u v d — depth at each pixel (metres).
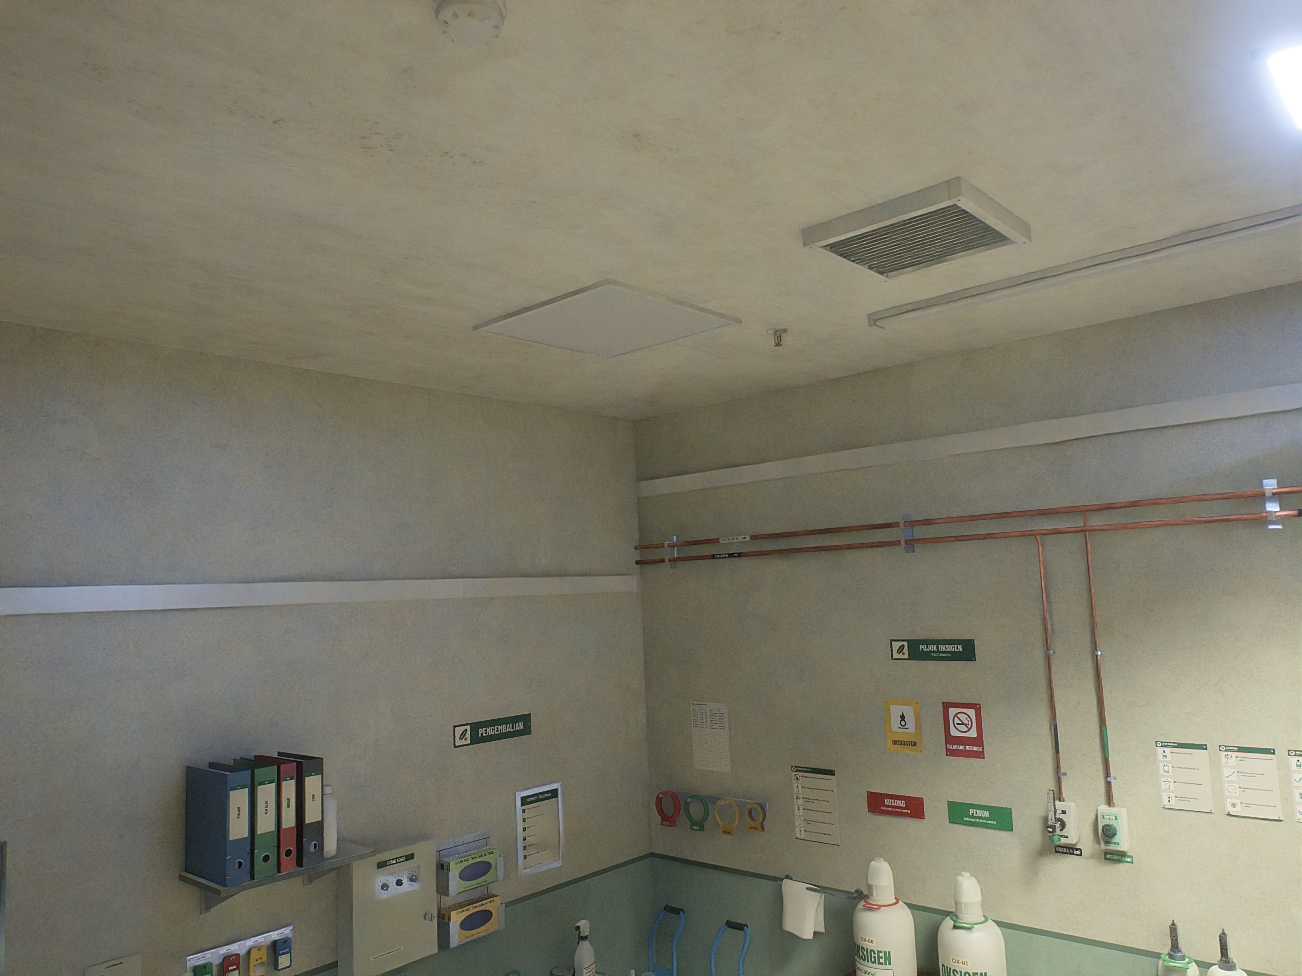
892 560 3.719
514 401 4.119
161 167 1.829
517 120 1.708
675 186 2.014
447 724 3.694
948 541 3.516
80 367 2.857
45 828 2.666
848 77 1.612
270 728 3.173
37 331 2.782
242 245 2.236
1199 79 1.668
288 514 3.299
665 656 4.470
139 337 2.937
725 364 3.613
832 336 3.275
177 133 1.703
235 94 1.583
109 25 1.384
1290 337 2.880
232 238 2.191
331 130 1.716
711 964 3.958
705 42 1.491
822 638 3.910
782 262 2.511
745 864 4.104
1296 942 2.789
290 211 2.057
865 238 2.250
